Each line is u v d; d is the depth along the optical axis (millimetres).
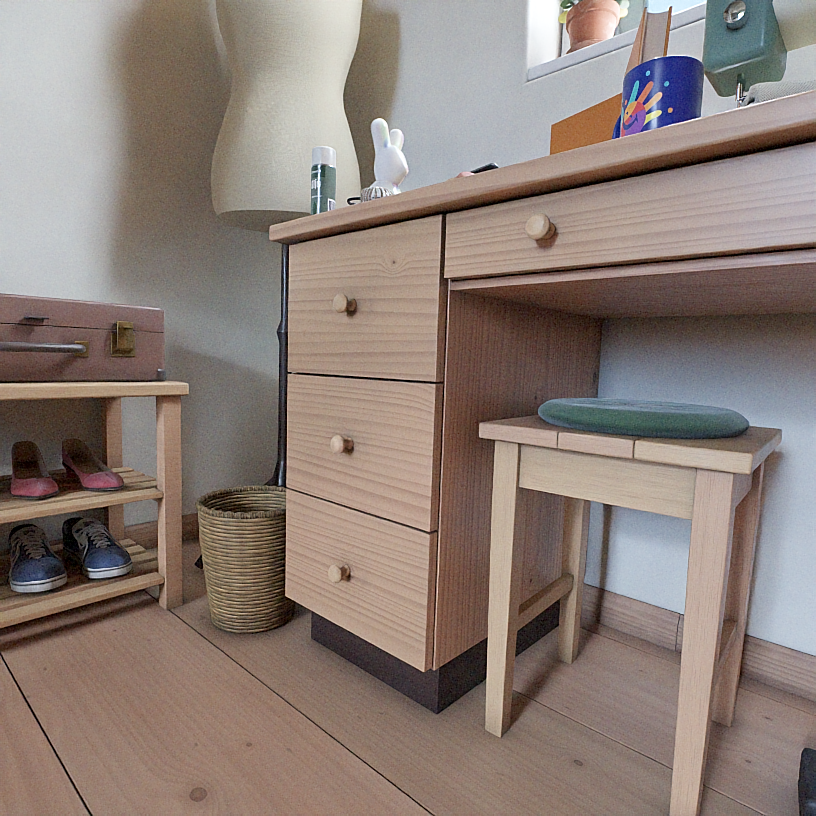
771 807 648
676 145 473
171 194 1409
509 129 1202
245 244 1579
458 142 1298
